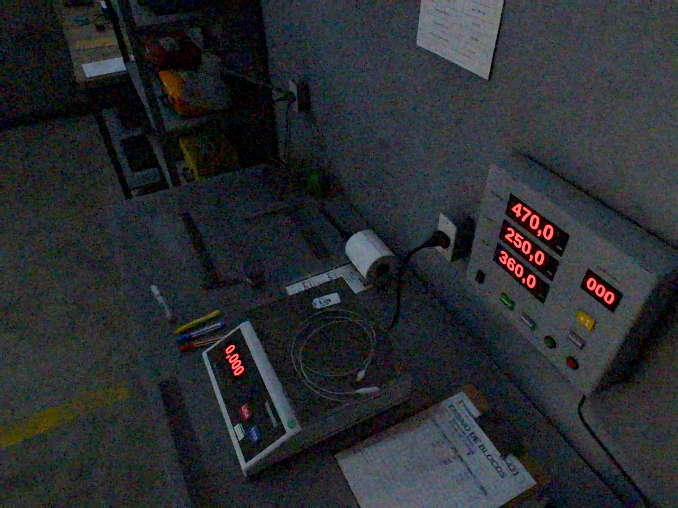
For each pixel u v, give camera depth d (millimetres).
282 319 1001
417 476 859
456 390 991
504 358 1015
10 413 1961
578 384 735
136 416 1937
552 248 693
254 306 1186
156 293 1208
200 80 1265
